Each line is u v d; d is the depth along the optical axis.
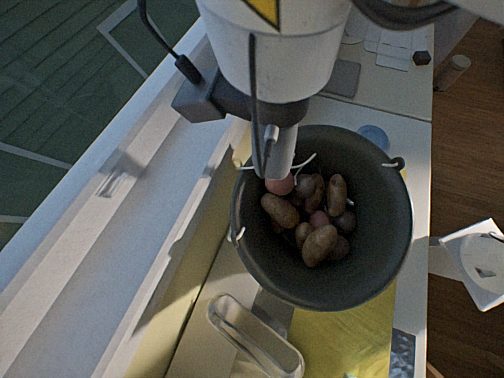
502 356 0.966
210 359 0.385
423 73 0.716
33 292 0.186
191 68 0.132
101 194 0.220
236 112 0.147
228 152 0.362
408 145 0.591
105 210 0.231
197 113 0.142
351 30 0.807
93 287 0.210
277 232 0.387
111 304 0.205
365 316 0.416
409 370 0.383
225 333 0.384
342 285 0.252
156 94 0.263
